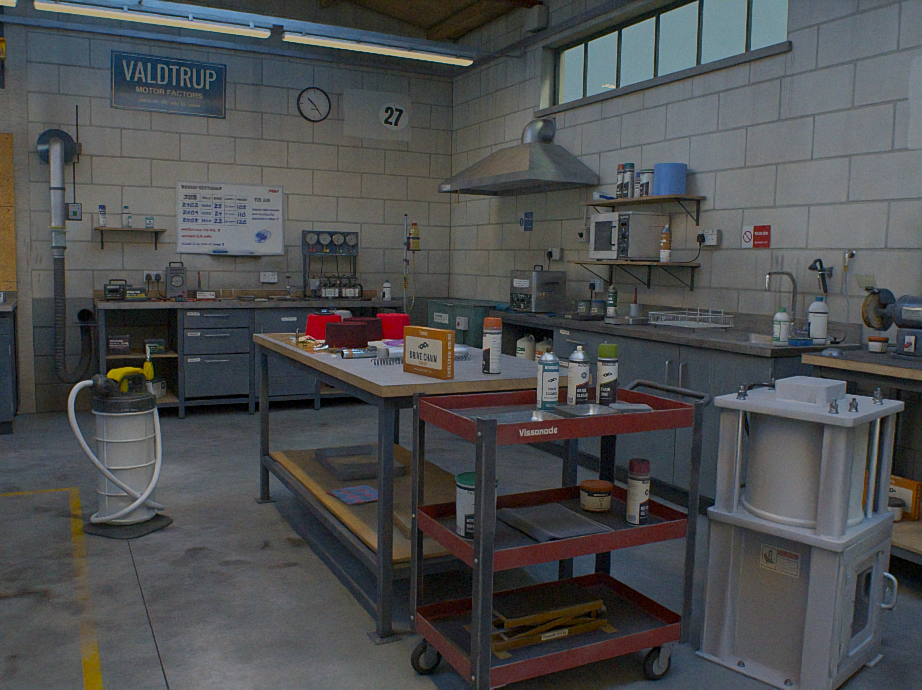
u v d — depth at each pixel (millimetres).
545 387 2454
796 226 4149
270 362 6462
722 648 2533
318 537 3637
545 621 2366
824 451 2267
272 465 3944
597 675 2457
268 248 6972
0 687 2283
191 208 6648
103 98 6273
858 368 3121
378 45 5828
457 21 6859
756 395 2558
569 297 5977
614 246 4973
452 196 7684
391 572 2650
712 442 3916
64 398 6372
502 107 6795
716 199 4647
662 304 5093
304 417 6377
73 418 3354
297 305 6482
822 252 4011
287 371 6533
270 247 6979
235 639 2637
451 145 7668
